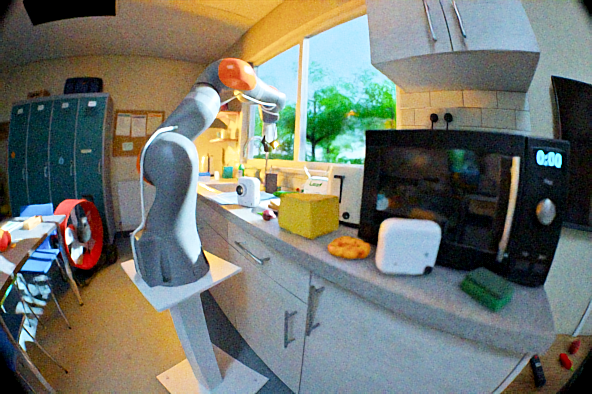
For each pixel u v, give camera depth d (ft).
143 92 7.342
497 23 0.845
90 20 3.017
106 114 5.434
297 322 1.869
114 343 2.344
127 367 1.955
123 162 7.263
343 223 2.188
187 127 2.009
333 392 1.485
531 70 0.892
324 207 1.884
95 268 4.419
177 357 2.689
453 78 1.806
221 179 6.165
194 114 1.964
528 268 0.668
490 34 0.947
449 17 1.201
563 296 0.753
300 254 1.577
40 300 1.909
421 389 0.834
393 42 1.730
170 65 7.891
